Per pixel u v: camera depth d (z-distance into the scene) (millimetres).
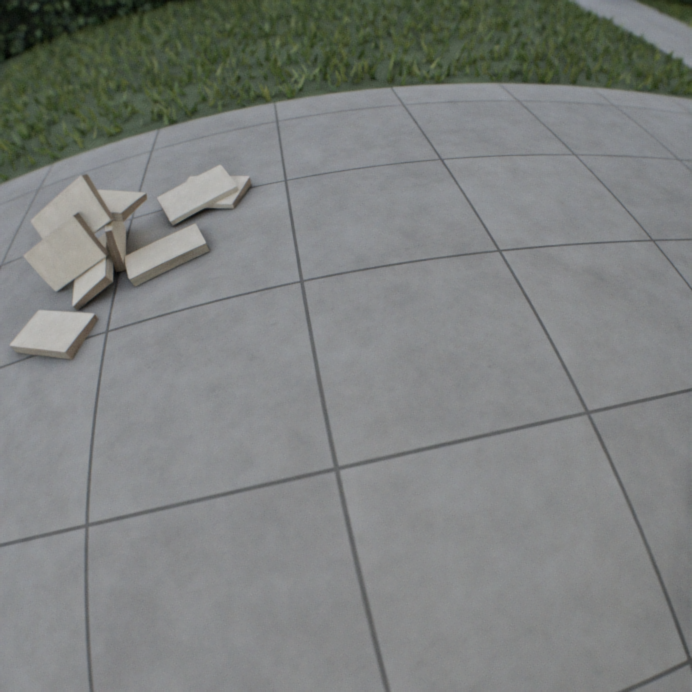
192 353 709
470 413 662
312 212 884
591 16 2008
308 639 519
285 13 1785
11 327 753
